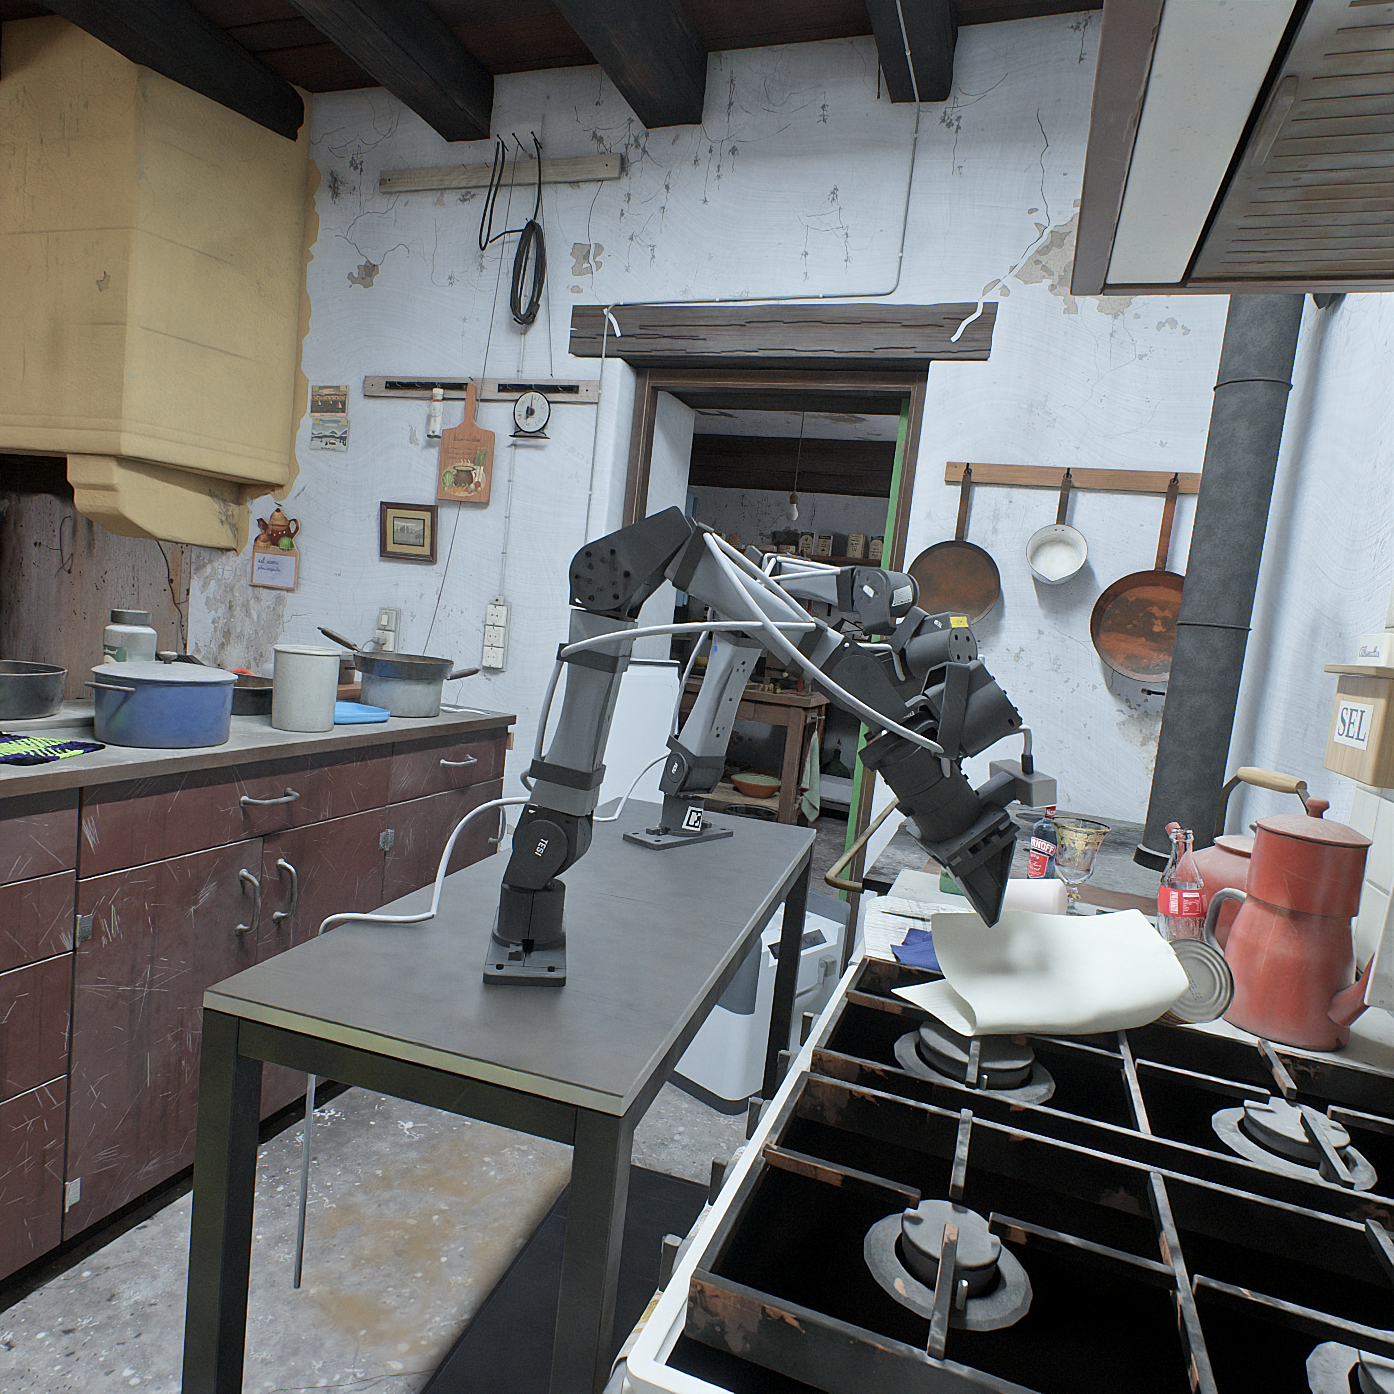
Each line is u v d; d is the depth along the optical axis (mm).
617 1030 757
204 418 2894
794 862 1375
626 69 2362
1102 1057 762
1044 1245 516
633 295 2679
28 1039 1386
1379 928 1093
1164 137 609
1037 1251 562
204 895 1660
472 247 2853
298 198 3035
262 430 3048
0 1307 1449
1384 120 565
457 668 2955
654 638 3229
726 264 2575
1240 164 634
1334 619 1435
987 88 2323
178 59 2581
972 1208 598
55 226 2766
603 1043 732
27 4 2690
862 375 2571
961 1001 836
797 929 1584
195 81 2683
